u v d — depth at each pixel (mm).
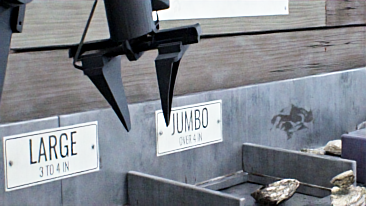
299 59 1915
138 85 1503
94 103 1420
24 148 1248
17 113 1294
